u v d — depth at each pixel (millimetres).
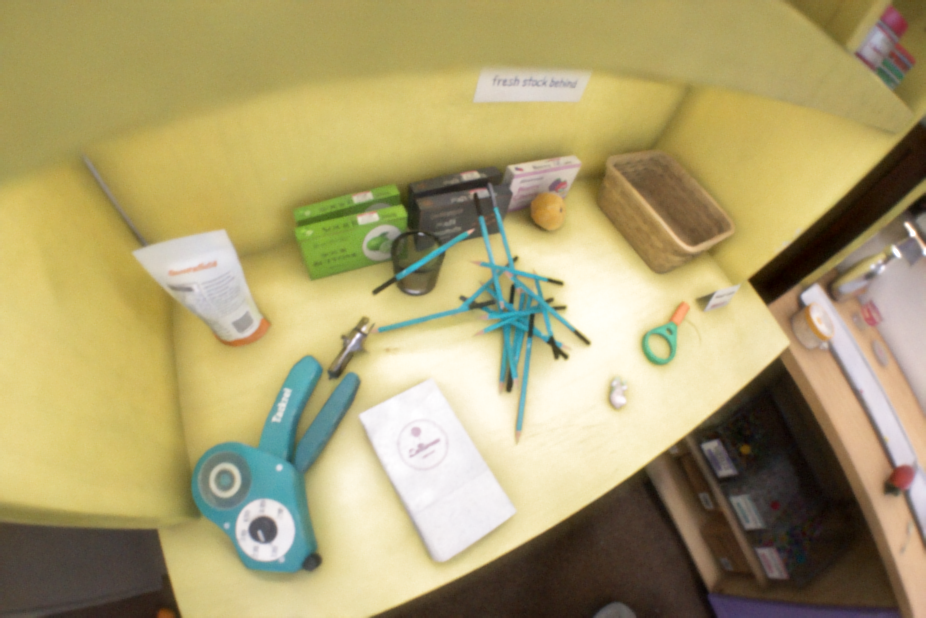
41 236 194
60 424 177
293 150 412
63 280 219
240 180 407
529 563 1124
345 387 410
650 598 1099
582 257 628
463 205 520
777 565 804
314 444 372
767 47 96
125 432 258
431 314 486
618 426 484
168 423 345
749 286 688
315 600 320
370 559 354
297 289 502
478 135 529
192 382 408
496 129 533
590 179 751
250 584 312
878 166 687
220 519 302
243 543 296
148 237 394
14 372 144
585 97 543
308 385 404
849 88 147
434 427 421
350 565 347
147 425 300
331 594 327
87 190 272
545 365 512
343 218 463
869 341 739
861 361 685
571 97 531
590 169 728
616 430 480
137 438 274
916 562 429
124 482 229
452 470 400
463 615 1006
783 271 1081
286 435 370
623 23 73
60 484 156
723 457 960
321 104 378
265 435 364
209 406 399
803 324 654
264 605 305
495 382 486
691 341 582
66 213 233
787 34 92
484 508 384
